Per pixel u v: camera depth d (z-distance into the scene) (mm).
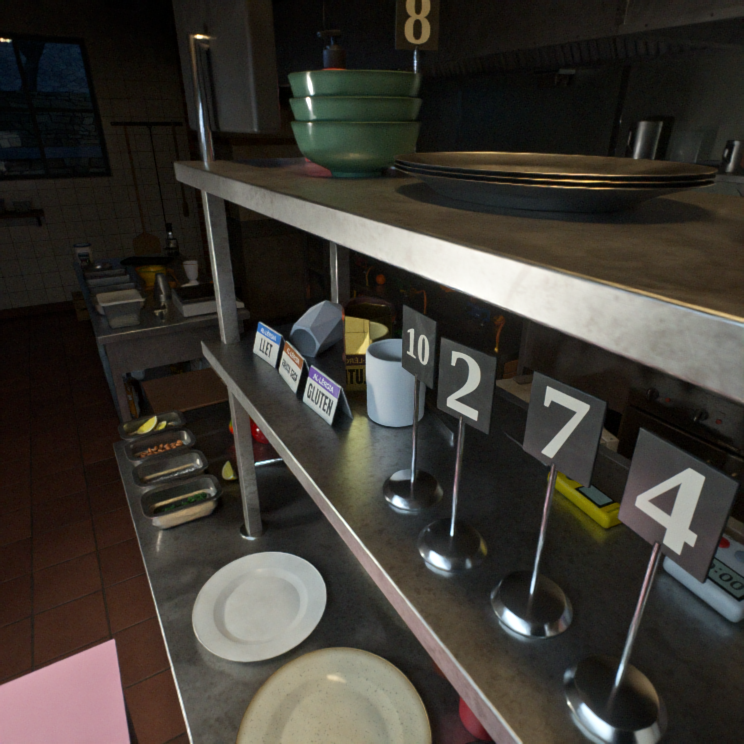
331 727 815
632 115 2708
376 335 749
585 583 482
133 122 5088
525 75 3221
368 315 809
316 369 766
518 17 2042
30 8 4436
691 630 439
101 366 4169
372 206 421
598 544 527
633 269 241
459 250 300
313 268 4789
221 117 834
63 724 937
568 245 288
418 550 519
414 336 524
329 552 1153
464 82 3670
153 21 4886
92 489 2779
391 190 518
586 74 2876
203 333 2628
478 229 331
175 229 5636
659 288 214
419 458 660
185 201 5504
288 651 939
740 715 377
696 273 235
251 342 1006
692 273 235
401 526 549
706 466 283
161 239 5602
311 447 682
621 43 2532
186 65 937
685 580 472
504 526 550
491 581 484
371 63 2939
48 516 2591
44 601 2135
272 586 1060
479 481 618
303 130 603
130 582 2220
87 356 4346
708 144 2435
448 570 492
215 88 828
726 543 495
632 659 415
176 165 867
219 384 2467
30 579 2238
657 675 403
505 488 606
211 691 874
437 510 572
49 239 5095
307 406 780
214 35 778
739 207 412
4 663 1895
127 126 5079
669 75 2516
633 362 2250
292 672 882
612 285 222
